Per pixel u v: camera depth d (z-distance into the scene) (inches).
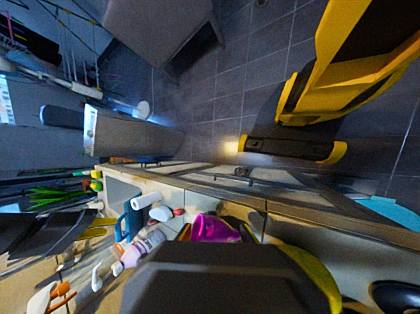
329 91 8.79
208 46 41.81
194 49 45.18
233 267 2.38
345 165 26.65
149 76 62.42
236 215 8.45
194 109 48.44
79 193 29.66
